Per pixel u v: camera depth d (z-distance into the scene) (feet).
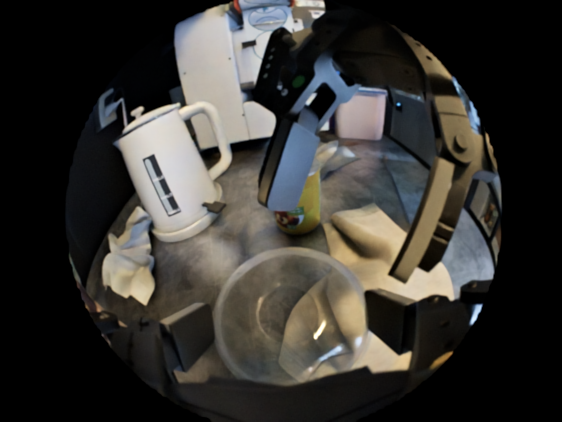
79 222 0.743
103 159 1.042
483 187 3.151
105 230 1.073
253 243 0.963
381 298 0.221
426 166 6.444
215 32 0.997
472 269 0.589
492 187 1.059
